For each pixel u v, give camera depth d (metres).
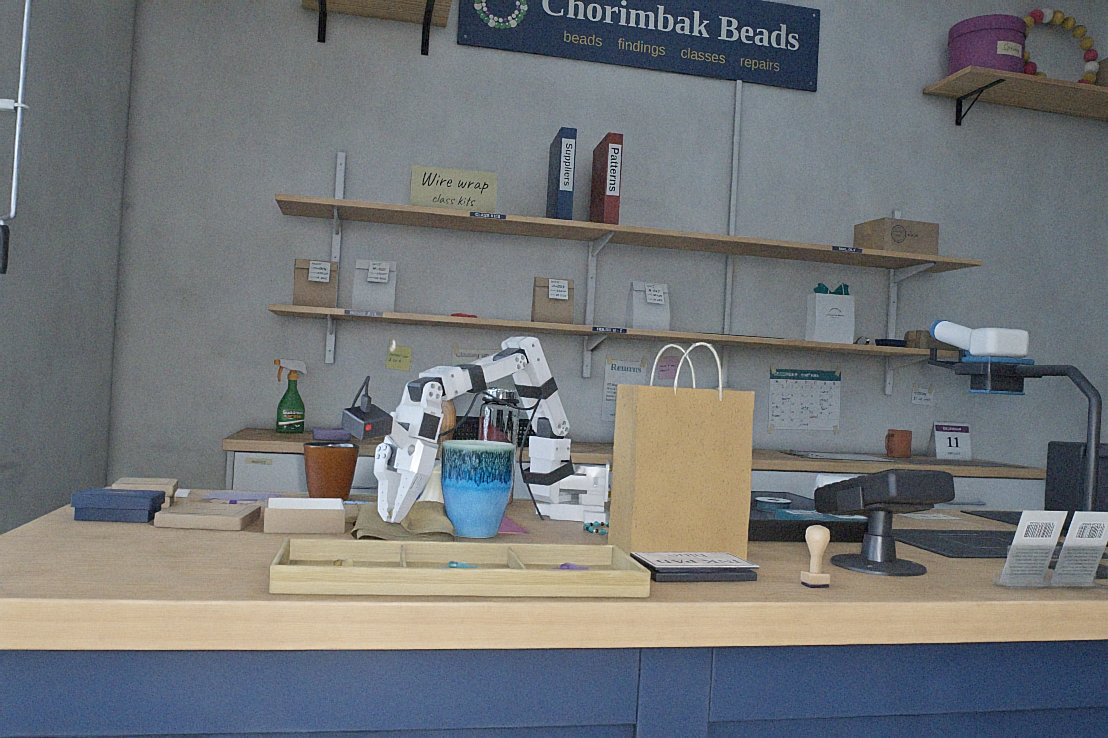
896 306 3.278
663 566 0.863
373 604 0.729
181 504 1.070
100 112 2.443
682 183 3.102
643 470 0.963
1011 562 0.923
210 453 2.782
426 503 1.077
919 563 1.032
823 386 3.216
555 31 2.992
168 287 2.754
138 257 2.735
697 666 0.820
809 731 0.857
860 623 0.821
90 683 0.712
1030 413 3.401
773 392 3.175
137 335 2.735
